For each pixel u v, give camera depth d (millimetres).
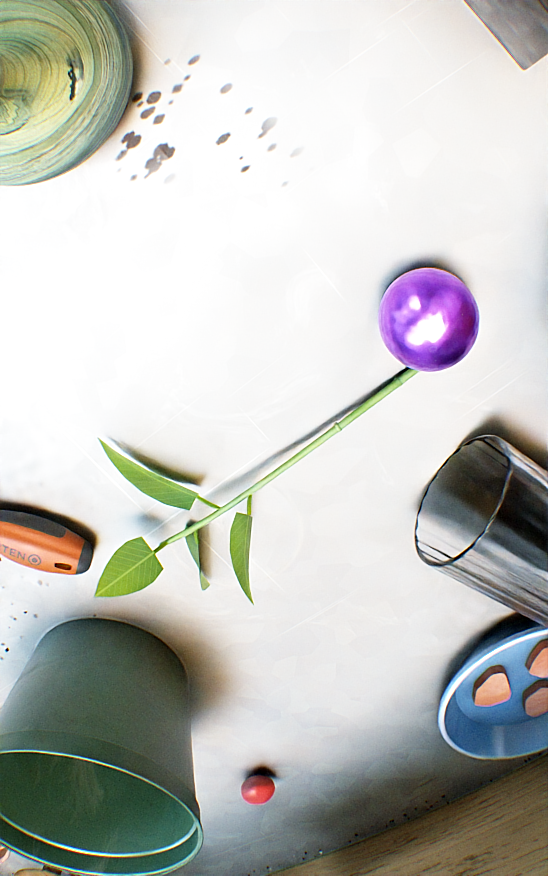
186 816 344
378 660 401
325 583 372
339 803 476
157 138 267
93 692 324
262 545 361
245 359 313
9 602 382
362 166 273
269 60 252
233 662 401
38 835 345
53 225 284
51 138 214
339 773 456
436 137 266
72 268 293
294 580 371
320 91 258
